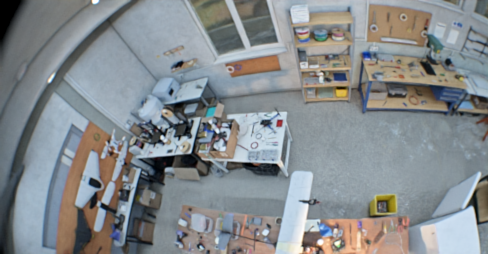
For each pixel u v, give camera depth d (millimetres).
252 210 2839
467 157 2320
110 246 2149
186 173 3105
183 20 2308
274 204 2816
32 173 825
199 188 3222
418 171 2511
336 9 2102
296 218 1806
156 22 2240
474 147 2341
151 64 3146
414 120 2925
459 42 1854
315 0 2019
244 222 2055
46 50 317
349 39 2279
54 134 1295
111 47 2175
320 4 2068
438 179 2350
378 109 3058
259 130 2586
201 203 3072
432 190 2308
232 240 1982
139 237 2781
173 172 3362
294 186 1993
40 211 873
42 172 1036
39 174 970
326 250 1737
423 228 1562
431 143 2649
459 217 1266
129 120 2924
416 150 2673
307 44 2375
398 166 2639
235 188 3076
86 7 501
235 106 3985
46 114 1093
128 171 2845
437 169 2425
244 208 2880
